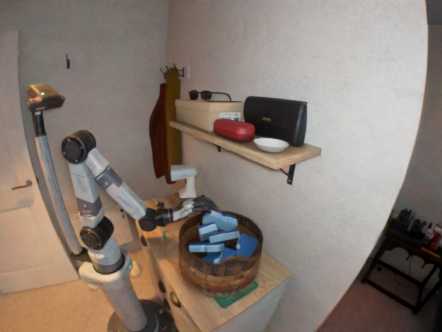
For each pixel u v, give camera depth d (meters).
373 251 1.627
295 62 0.581
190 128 0.769
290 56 0.590
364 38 0.378
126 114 1.417
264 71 0.699
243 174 0.921
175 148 1.405
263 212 0.849
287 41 0.582
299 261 0.709
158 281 1.033
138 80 1.383
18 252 0.970
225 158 1.020
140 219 0.680
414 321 0.827
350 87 0.454
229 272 0.566
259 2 0.623
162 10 1.271
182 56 1.219
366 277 1.327
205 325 0.503
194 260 0.582
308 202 0.645
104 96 1.273
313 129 0.584
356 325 0.992
